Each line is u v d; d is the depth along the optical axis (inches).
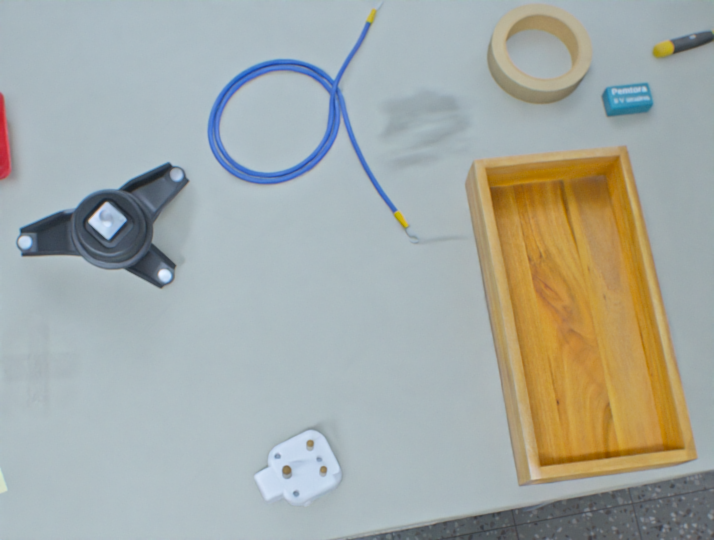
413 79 34.99
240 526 30.81
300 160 34.04
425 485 31.33
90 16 35.21
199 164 33.87
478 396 32.13
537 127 34.68
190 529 30.73
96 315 32.38
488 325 32.75
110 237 28.78
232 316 32.53
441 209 33.75
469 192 33.25
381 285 32.98
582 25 34.73
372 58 35.15
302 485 29.77
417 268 33.18
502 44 34.41
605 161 32.64
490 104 34.85
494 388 32.21
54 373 31.84
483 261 32.46
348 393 32.00
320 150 34.00
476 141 34.45
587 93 35.10
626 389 31.91
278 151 34.10
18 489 30.86
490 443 31.75
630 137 34.71
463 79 35.06
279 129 34.31
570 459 31.28
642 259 31.45
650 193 34.19
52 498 30.83
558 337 32.27
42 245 32.06
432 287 33.02
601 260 33.02
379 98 34.75
